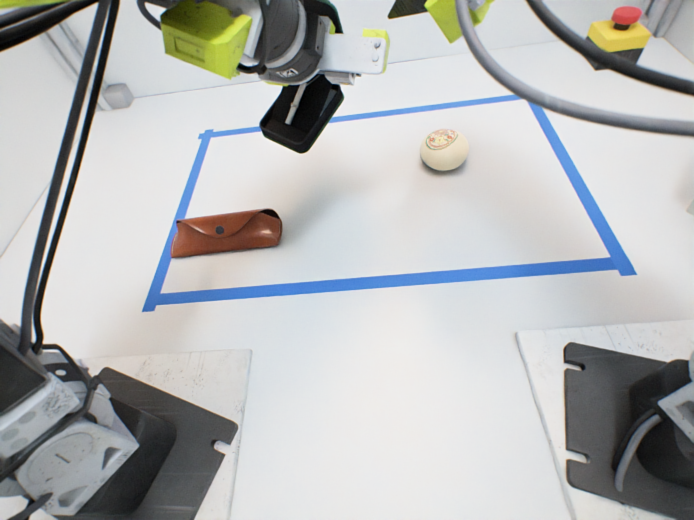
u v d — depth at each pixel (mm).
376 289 453
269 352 423
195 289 488
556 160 541
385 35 316
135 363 426
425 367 390
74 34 708
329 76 336
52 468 245
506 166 547
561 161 538
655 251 435
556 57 696
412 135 616
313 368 405
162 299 486
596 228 463
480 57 161
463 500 320
